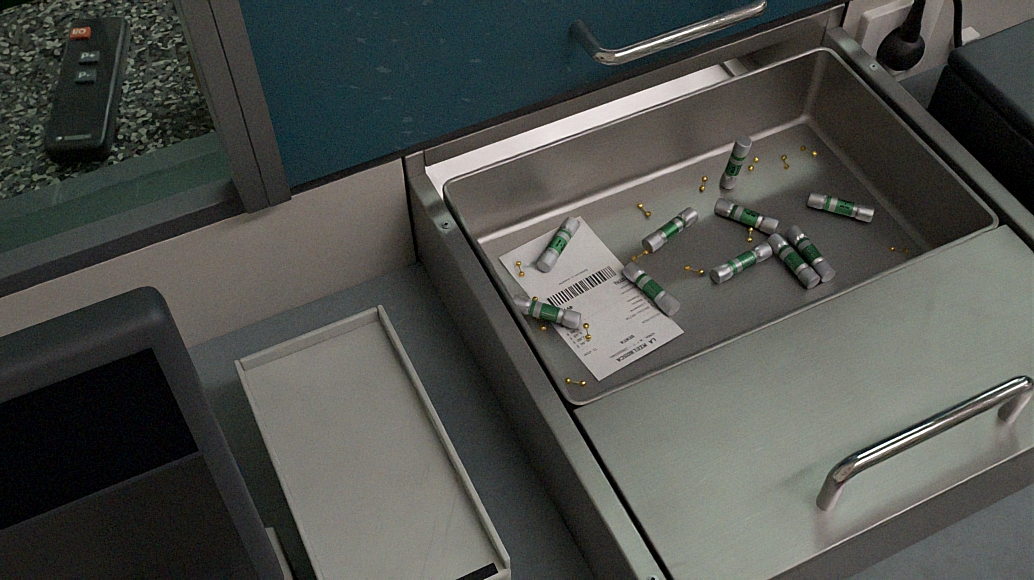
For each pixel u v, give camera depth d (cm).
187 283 79.4
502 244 88.4
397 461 67.2
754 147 94.6
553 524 75.1
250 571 56.9
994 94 81.4
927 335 73.0
